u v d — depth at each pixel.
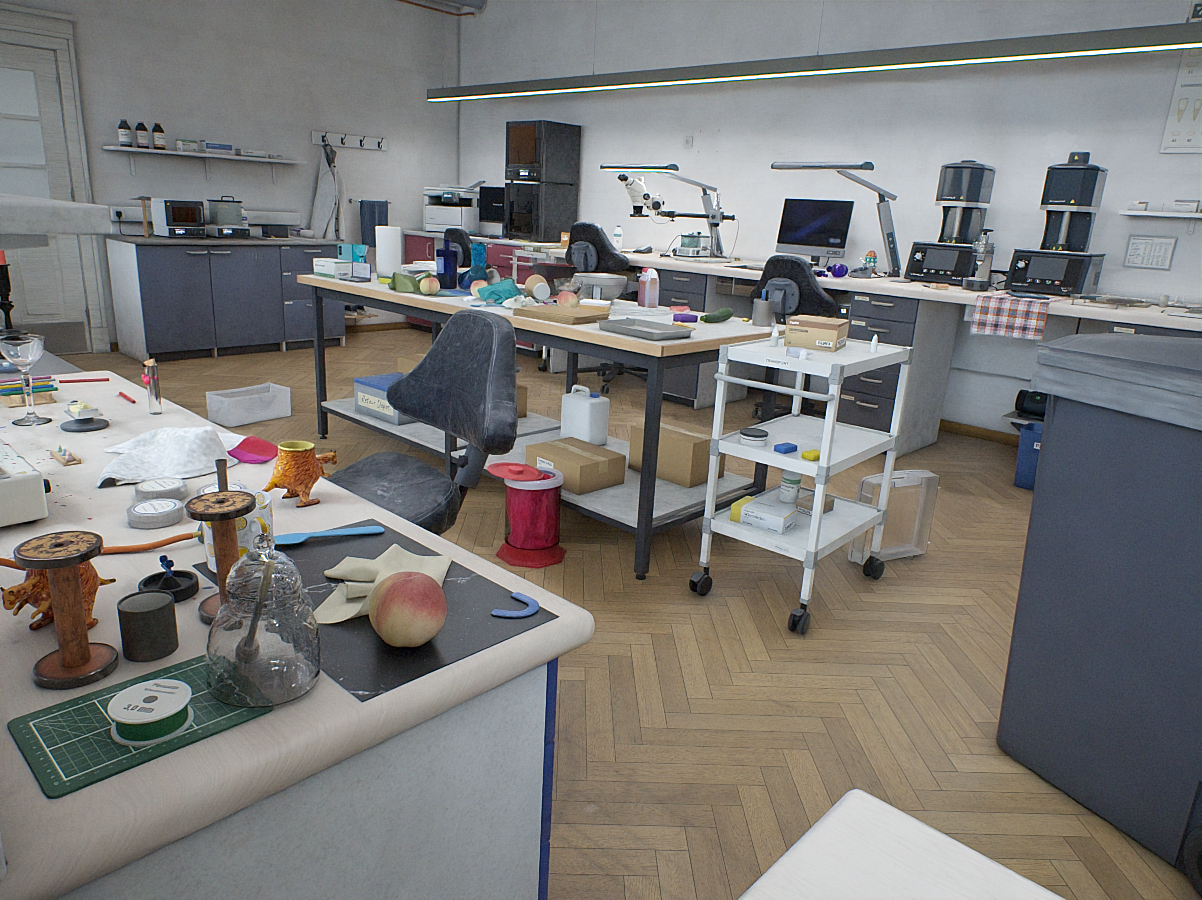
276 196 7.003
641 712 2.181
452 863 0.914
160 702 0.709
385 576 0.942
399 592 0.835
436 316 3.527
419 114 7.795
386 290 3.725
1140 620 1.735
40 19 5.554
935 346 4.681
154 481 1.254
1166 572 1.676
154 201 6.132
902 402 2.860
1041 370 1.845
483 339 2.090
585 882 1.623
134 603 0.838
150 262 5.830
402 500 2.005
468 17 7.771
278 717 0.743
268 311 6.531
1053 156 4.662
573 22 6.902
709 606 2.788
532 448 3.327
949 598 2.948
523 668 0.894
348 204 7.492
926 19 4.997
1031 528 1.941
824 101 5.527
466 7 7.765
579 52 6.914
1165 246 4.373
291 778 0.707
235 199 6.766
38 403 1.707
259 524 0.974
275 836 0.733
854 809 0.697
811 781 1.951
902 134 5.214
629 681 2.321
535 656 0.903
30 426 1.559
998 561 3.299
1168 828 1.737
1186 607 1.649
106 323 6.272
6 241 0.545
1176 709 1.692
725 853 1.717
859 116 5.382
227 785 0.666
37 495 1.113
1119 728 1.806
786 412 5.089
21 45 5.531
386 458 2.224
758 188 5.982
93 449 1.448
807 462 2.524
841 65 4.671
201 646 0.850
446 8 7.737
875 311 4.533
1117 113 4.421
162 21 6.091
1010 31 4.700
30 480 1.103
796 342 2.740
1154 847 1.769
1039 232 4.778
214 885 0.699
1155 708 1.730
